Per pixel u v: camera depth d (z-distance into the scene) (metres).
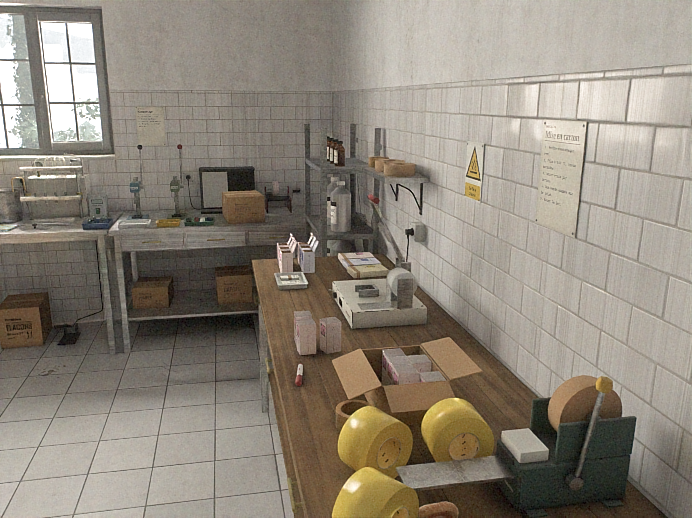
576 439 1.267
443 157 2.504
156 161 4.724
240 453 3.096
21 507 2.678
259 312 3.343
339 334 2.096
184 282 5.003
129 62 4.511
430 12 2.577
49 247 4.726
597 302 1.507
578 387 1.291
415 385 1.605
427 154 2.696
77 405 3.573
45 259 4.743
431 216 2.680
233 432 3.292
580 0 1.520
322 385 1.860
